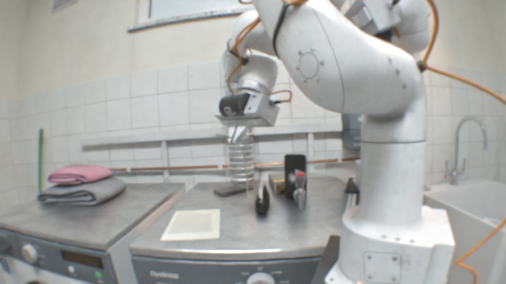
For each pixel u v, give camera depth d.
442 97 0.939
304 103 0.976
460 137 0.952
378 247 0.203
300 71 0.185
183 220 0.540
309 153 0.967
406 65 0.182
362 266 0.217
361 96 0.168
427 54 0.173
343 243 0.252
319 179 0.892
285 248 0.390
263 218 0.539
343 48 0.154
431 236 0.185
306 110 0.978
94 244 0.404
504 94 0.880
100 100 1.010
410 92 0.193
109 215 0.562
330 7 0.163
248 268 0.390
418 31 0.302
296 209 0.584
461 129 0.948
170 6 1.024
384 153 0.214
